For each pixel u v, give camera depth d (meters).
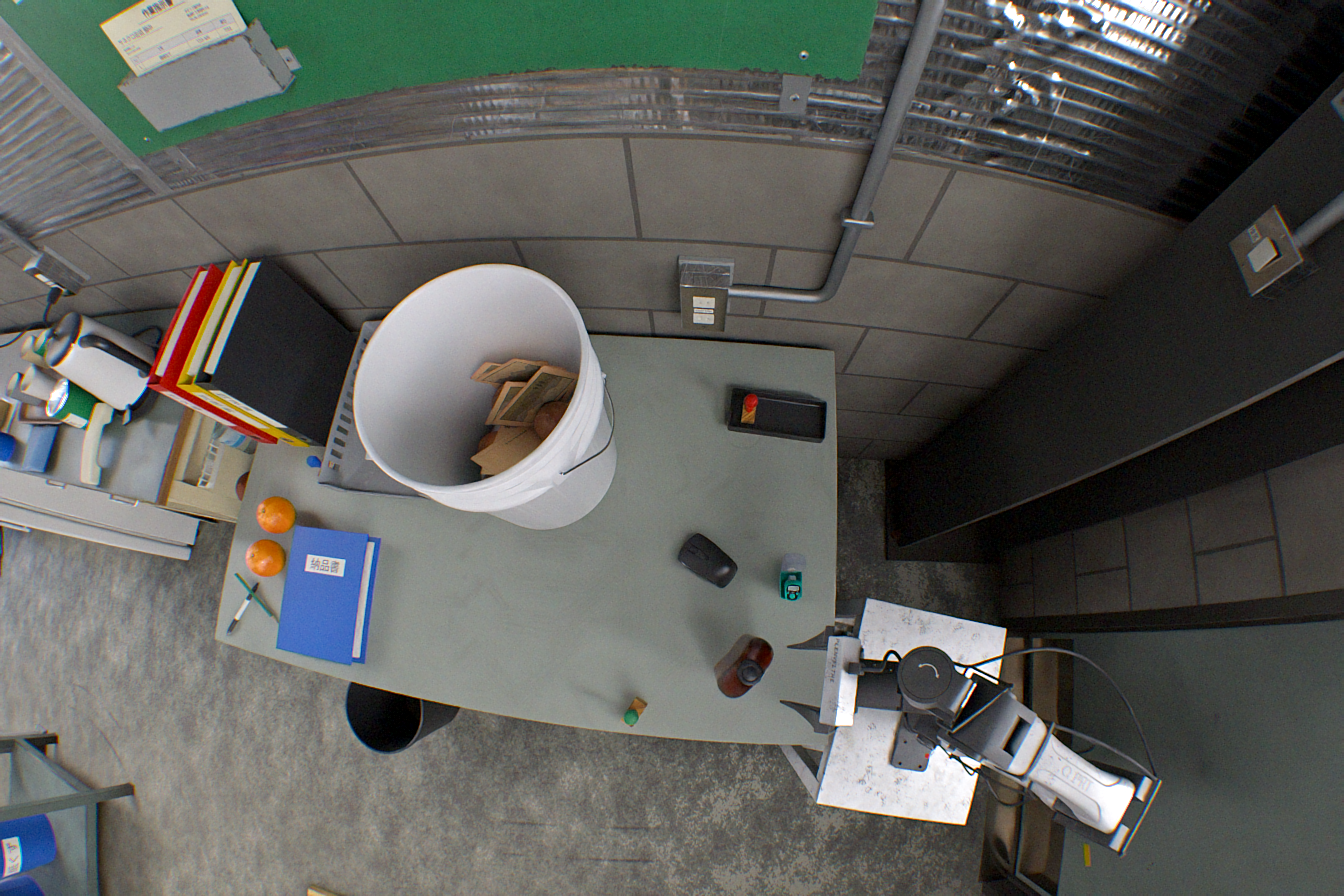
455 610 0.827
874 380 1.116
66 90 0.350
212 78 0.372
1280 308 0.357
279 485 0.901
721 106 0.507
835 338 0.966
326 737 1.380
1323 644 0.503
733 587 0.836
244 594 0.830
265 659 1.455
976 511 1.082
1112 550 1.008
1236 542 0.659
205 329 0.663
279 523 0.819
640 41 0.418
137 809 1.229
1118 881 0.808
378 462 0.524
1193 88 0.342
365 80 0.442
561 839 1.300
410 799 1.327
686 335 1.009
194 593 1.523
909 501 1.497
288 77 0.411
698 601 0.829
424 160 0.588
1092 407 0.705
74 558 1.555
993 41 0.375
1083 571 1.106
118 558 1.560
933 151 0.524
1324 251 0.294
